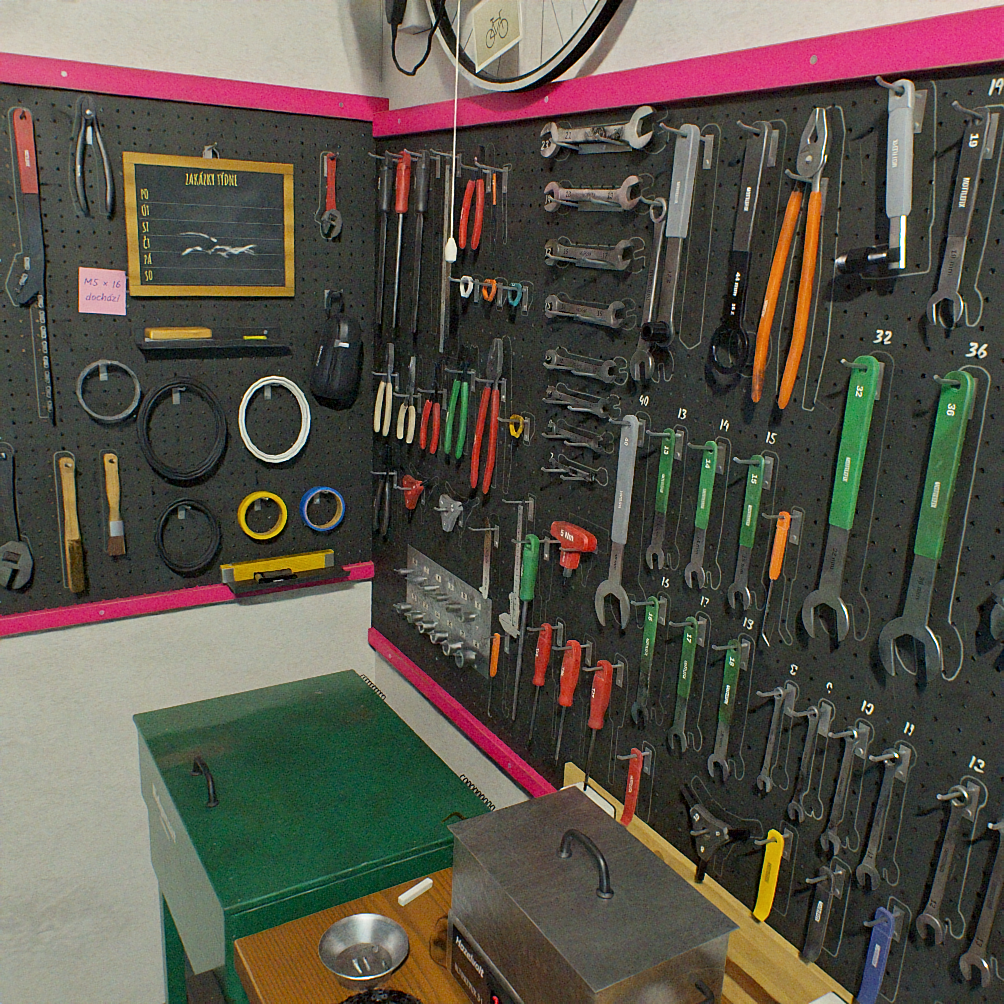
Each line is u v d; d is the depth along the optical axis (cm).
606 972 95.8
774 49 100.5
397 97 182.3
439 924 132.9
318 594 208.5
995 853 89.9
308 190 182.9
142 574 185.2
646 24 121.9
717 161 110.9
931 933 96.8
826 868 104.9
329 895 139.2
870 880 102.7
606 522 136.2
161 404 178.9
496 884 108.8
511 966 107.8
